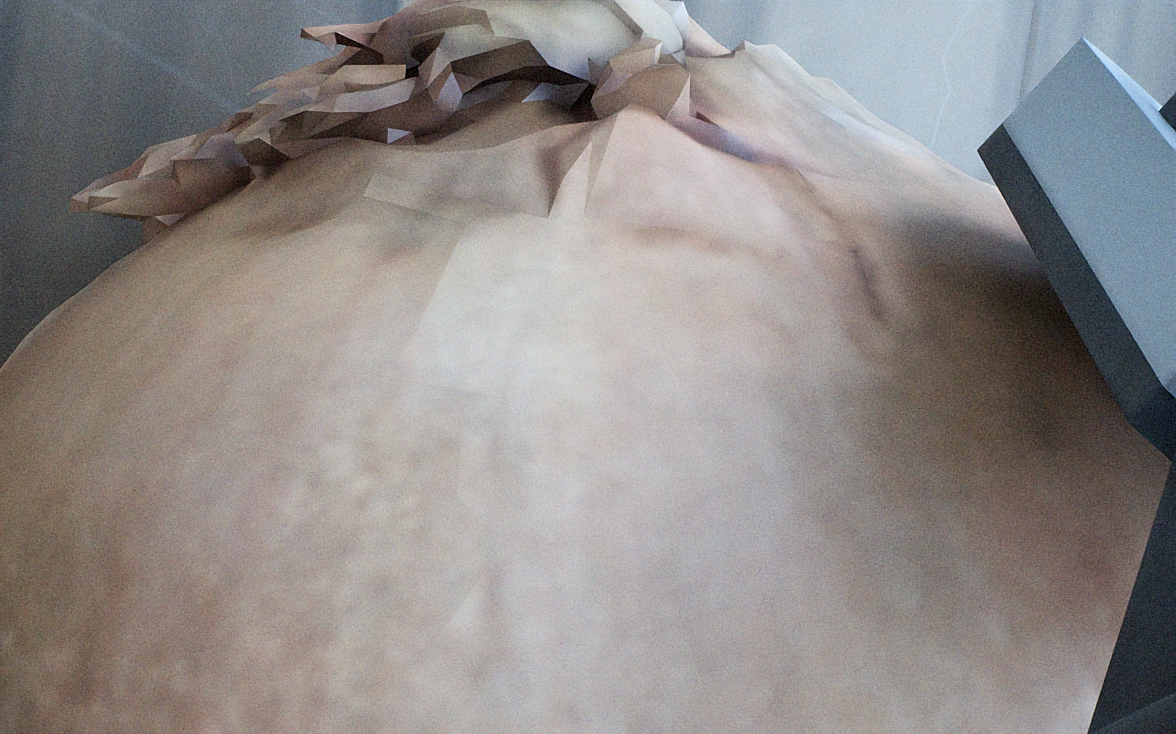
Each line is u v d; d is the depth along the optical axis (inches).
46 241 6.52
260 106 4.98
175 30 6.48
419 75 4.97
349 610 4.16
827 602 4.17
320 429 4.32
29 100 6.44
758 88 5.02
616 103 4.81
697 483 4.22
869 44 6.83
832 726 4.10
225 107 6.54
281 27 6.53
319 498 4.26
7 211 6.48
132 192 5.03
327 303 4.49
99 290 4.98
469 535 4.17
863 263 4.57
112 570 4.37
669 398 4.30
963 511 4.30
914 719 4.13
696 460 4.24
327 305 4.49
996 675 4.20
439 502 4.20
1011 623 4.24
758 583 4.16
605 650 4.09
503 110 4.96
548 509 4.18
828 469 4.27
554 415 4.27
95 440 4.54
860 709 4.12
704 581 4.15
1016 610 4.25
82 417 4.60
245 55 6.52
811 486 4.25
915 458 4.33
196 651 4.23
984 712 4.17
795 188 4.71
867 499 4.26
